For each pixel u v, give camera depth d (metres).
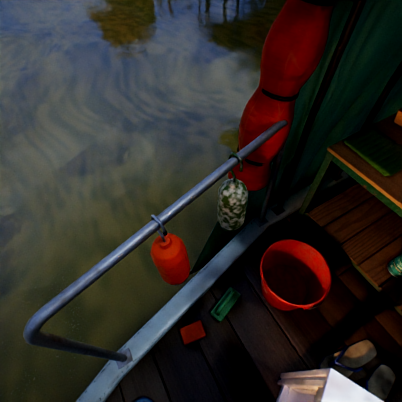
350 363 0.967
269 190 1.080
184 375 0.981
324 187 1.422
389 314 1.075
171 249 0.666
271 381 0.959
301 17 0.590
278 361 0.995
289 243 1.059
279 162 0.941
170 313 1.070
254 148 0.709
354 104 1.129
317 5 0.564
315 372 0.613
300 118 0.903
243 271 1.213
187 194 0.614
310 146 1.198
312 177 1.558
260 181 0.955
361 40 0.754
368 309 1.092
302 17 0.589
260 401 0.925
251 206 1.384
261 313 1.101
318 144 1.245
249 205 1.373
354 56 0.793
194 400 0.935
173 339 1.055
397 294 0.960
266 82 0.720
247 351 1.021
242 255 1.260
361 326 1.053
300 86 0.719
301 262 1.115
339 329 1.051
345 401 0.505
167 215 0.584
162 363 1.007
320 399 0.514
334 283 1.161
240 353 1.016
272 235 1.318
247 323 1.080
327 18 0.597
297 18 0.595
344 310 1.092
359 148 0.876
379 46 0.834
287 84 0.687
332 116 1.052
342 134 1.270
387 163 0.830
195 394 0.945
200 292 1.116
